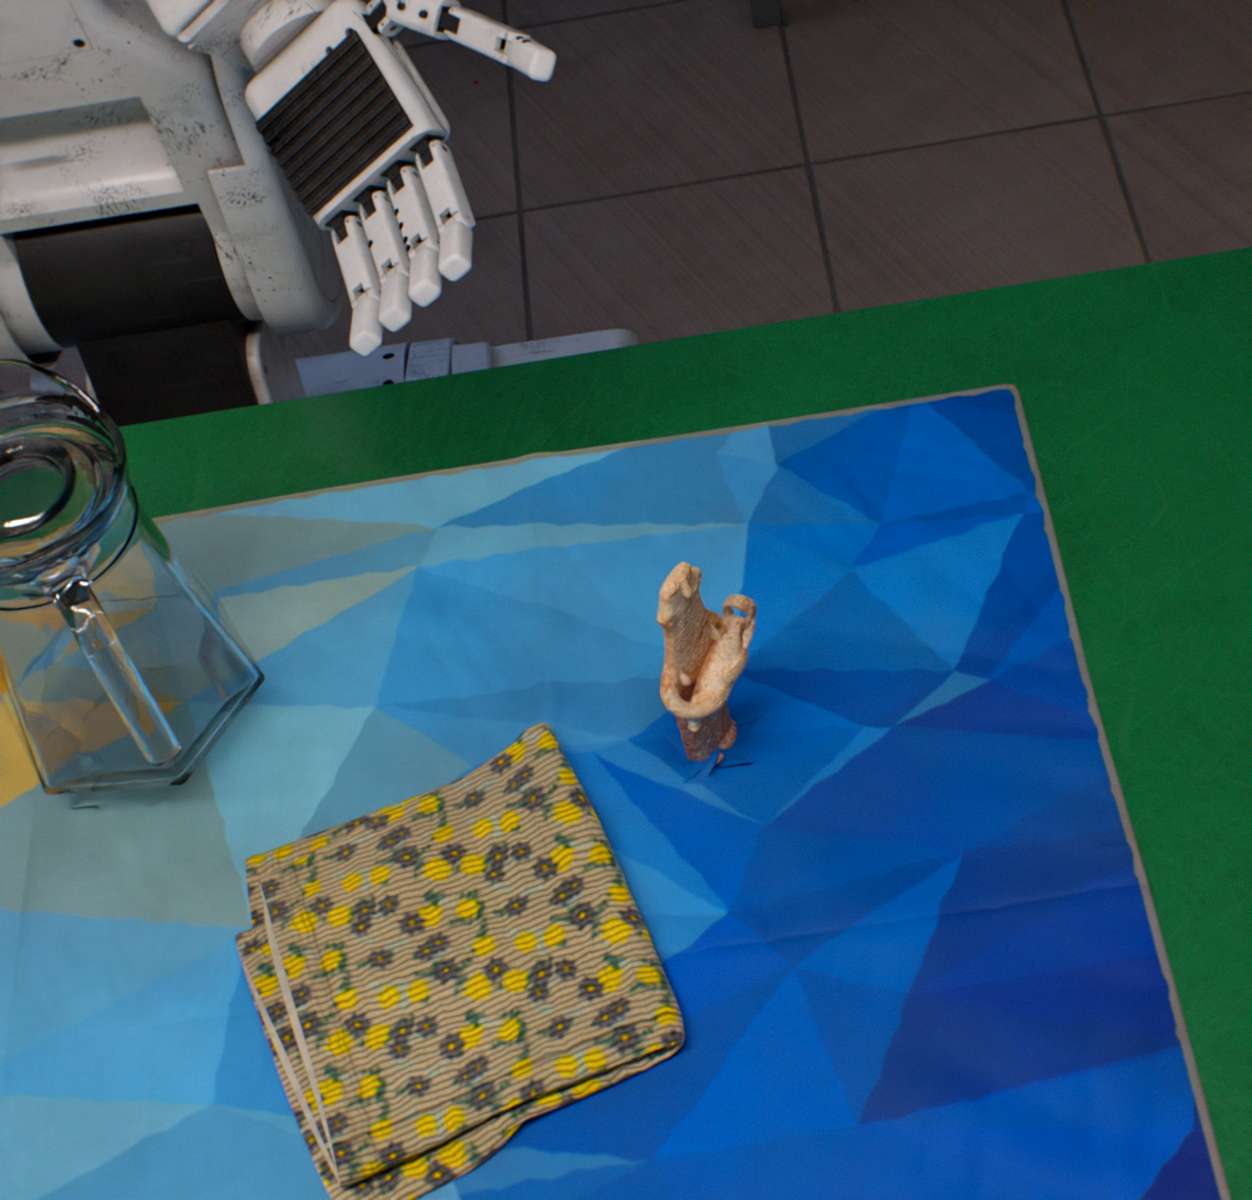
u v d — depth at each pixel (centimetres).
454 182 103.2
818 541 117.8
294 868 109.2
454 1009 102.4
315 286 131.1
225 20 105.1
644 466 122.8
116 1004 106.7
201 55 118.6
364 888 107.1
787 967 102.8
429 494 123.8
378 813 110.9
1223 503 115.6
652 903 105.9
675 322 242.9
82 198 126.2
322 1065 101.7
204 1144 101.6
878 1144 97.0
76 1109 103.7
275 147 107.2
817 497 119.6
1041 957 101.3
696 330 241.7
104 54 116.1
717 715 108.7
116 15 115.1
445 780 111.9
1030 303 126.1
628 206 255.2
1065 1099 97.0
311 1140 100.3
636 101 266.2
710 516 119.9
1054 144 251.3
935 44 264.6
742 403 124.7
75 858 112.1
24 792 115.3
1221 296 124.3
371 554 121.7
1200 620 111.3
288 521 124.1
